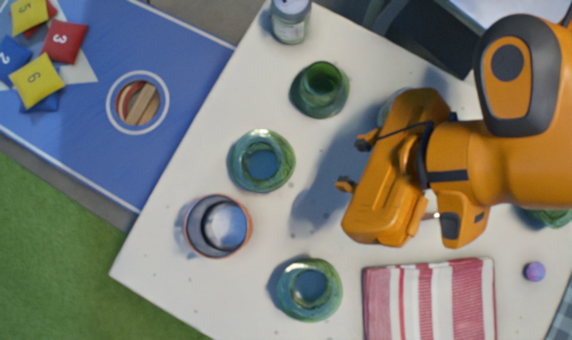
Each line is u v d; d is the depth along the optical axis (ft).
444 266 2.420
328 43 2.671
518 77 1.156
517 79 1.159
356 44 2.666
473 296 2.405
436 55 4.067
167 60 4.709
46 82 4.541
